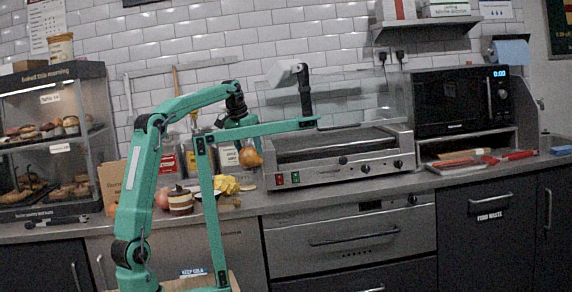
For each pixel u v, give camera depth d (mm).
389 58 2335
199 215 1667
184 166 2345
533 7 2374
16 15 2146
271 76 1288
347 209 1724
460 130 1987
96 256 1675
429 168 1864
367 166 1805
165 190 1773
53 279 1675
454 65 2275
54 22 2170
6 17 2141
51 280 1675
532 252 1829
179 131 2316
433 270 1795
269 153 1796
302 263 1742
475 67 1950
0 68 1810
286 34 2286
